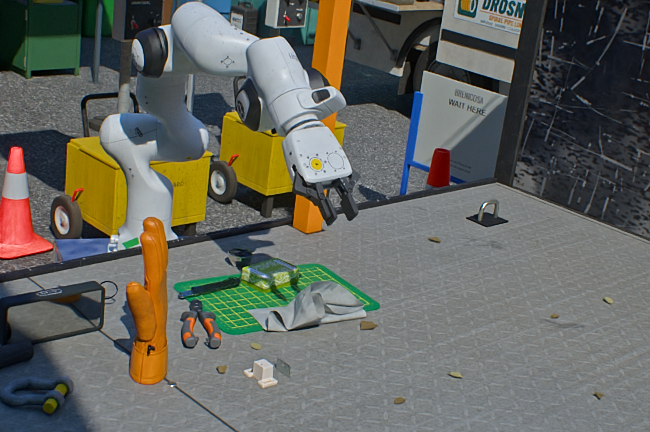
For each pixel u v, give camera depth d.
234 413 1.671
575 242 2.642
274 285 2.127
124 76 4.733
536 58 2.909
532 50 2.902
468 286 2.285
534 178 2.970
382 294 2.187
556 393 1.869
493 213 2.734
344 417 1.701
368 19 7.826
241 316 2.000
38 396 1.605
